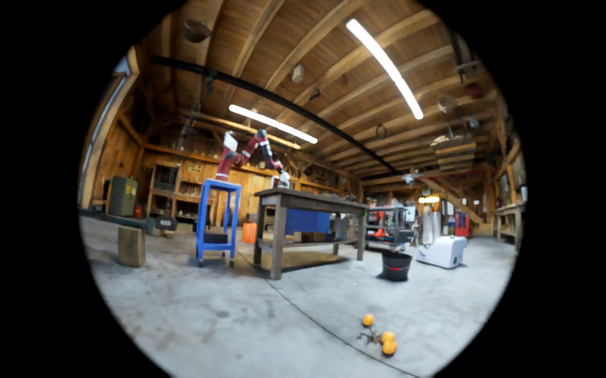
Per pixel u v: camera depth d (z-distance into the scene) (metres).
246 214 4.939
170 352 0.238
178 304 0.541
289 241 1.517
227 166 1.481
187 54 1.990
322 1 1.221
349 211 1.840
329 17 1.396
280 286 1.057
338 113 4.201
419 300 0.733
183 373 0.182
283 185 1.351
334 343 0.470
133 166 2.952
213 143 4.666
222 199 4.622
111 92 1.199
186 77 2.644
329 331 0.558
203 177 4.419
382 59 1.933
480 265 0.997
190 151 4.186
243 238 2.705
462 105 2.248
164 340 0.277
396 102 3.068
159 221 1.825
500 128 1.885
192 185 4.189
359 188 9.493
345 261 1.905
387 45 1.674
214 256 1.530
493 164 3.100
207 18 1.217
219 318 0.550
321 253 2.348
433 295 0.746
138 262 0.708
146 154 3.278
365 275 1.357
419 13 0.916
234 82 2.732
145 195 3.232
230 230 4.029
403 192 9.356
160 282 0.668
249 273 1.237
